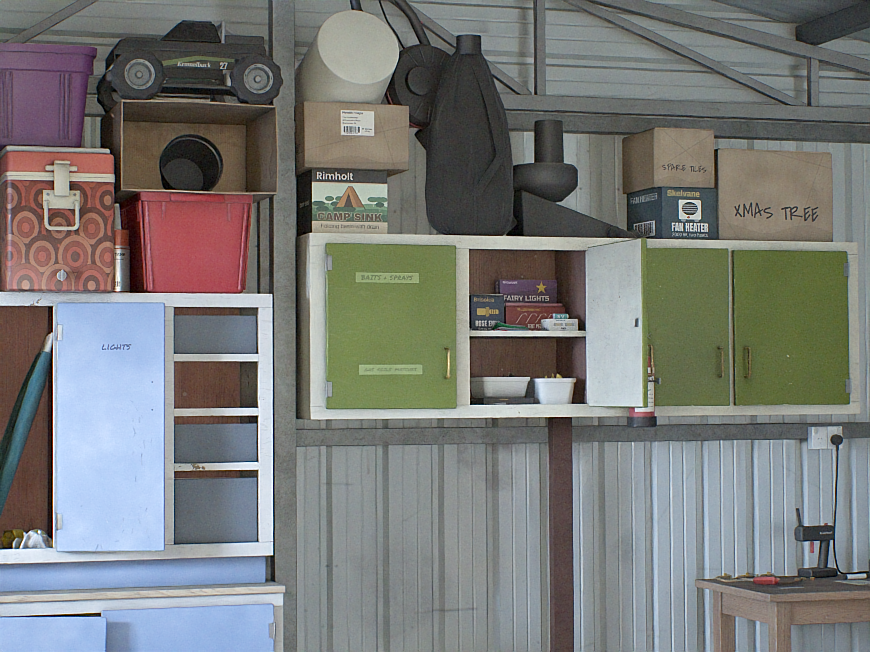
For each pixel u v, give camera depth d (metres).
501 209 6.350
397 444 6.581
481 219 6.320
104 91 6.216
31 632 5.721
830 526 6.918
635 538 6.895
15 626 5.712
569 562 6.697
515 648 6.752
